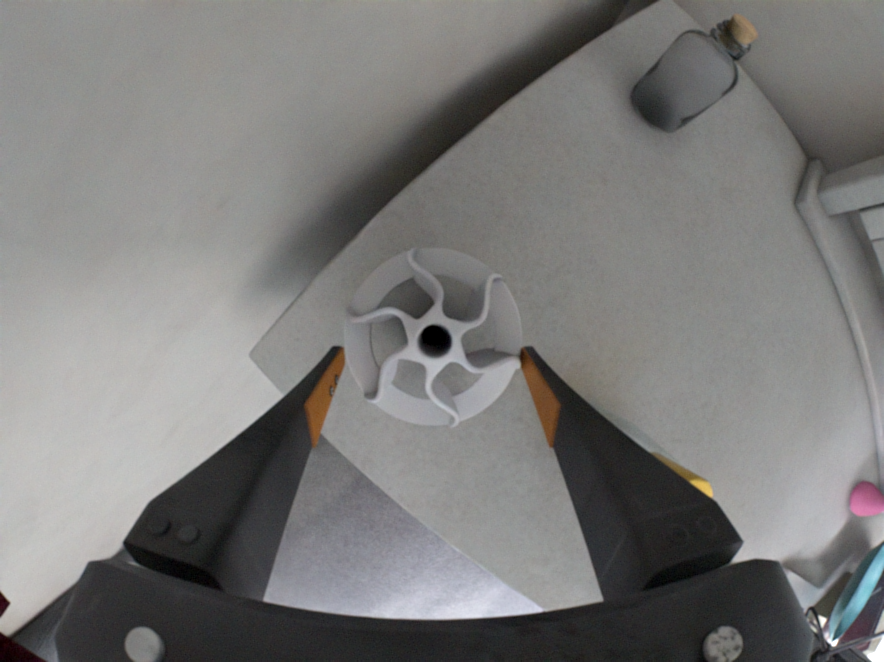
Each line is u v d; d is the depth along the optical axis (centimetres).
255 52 7.6
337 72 11.2
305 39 8.6
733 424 19.3
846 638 13.6
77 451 12.7
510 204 18.7
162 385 18.3
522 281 18.7
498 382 15.1
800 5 9.6
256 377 36.1
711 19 18.4
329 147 15.4
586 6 19.8
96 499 17.8
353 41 10.3
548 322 18.8
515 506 19.0
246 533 5.9
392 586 95.9
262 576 6.2
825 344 19.6
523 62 22.9
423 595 96.2
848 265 18.1
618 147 18.7
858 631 12.0
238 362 27.9
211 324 19.0
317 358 18.6
